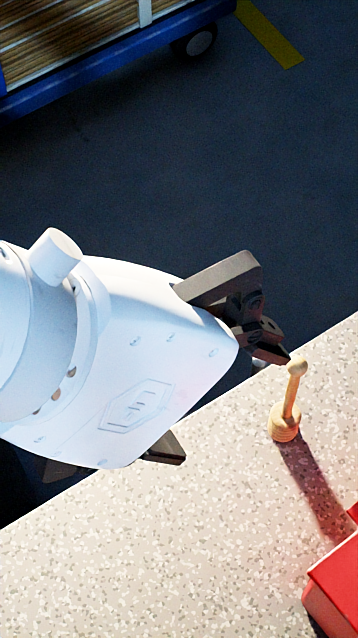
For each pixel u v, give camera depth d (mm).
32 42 1665
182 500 642
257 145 1878
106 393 450
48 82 1738
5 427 441
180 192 1832
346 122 1902
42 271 399
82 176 1849
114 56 1770
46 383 404
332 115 1910
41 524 635
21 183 1843
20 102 1723
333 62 1969
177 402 490
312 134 1890
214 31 1924
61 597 614
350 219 1805
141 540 630
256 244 1782
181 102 1924
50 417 426
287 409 623
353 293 1738
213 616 609
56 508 640
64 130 1896
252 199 1825
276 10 2031
